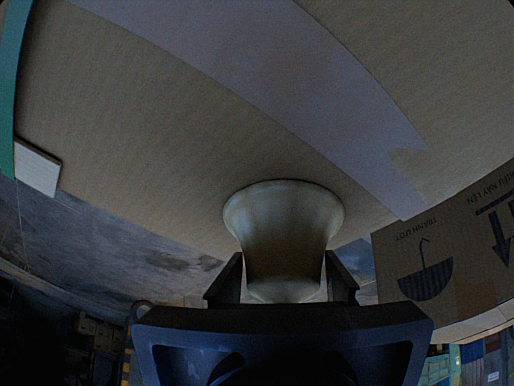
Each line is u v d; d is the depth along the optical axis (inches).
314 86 4.60
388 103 4.69
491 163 5.48
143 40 3.96
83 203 55.80
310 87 4.63
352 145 5.63
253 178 6.72
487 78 3.73
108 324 198.98
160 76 4.58
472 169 5.74
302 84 4.59
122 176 6.85
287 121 5.27
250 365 3.17
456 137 5.06
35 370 537.76
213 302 4.23
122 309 142.27
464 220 10.76
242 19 3.68
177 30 3.82
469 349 181.72
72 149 6.05
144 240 67.25
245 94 4.83
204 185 7.01
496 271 8.44
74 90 4.67
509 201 8.90
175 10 3.53
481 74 3.71
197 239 9.28
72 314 215.27
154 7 3.45
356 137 5.45
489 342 162.03
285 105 4.98
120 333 186.32
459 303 9.39
